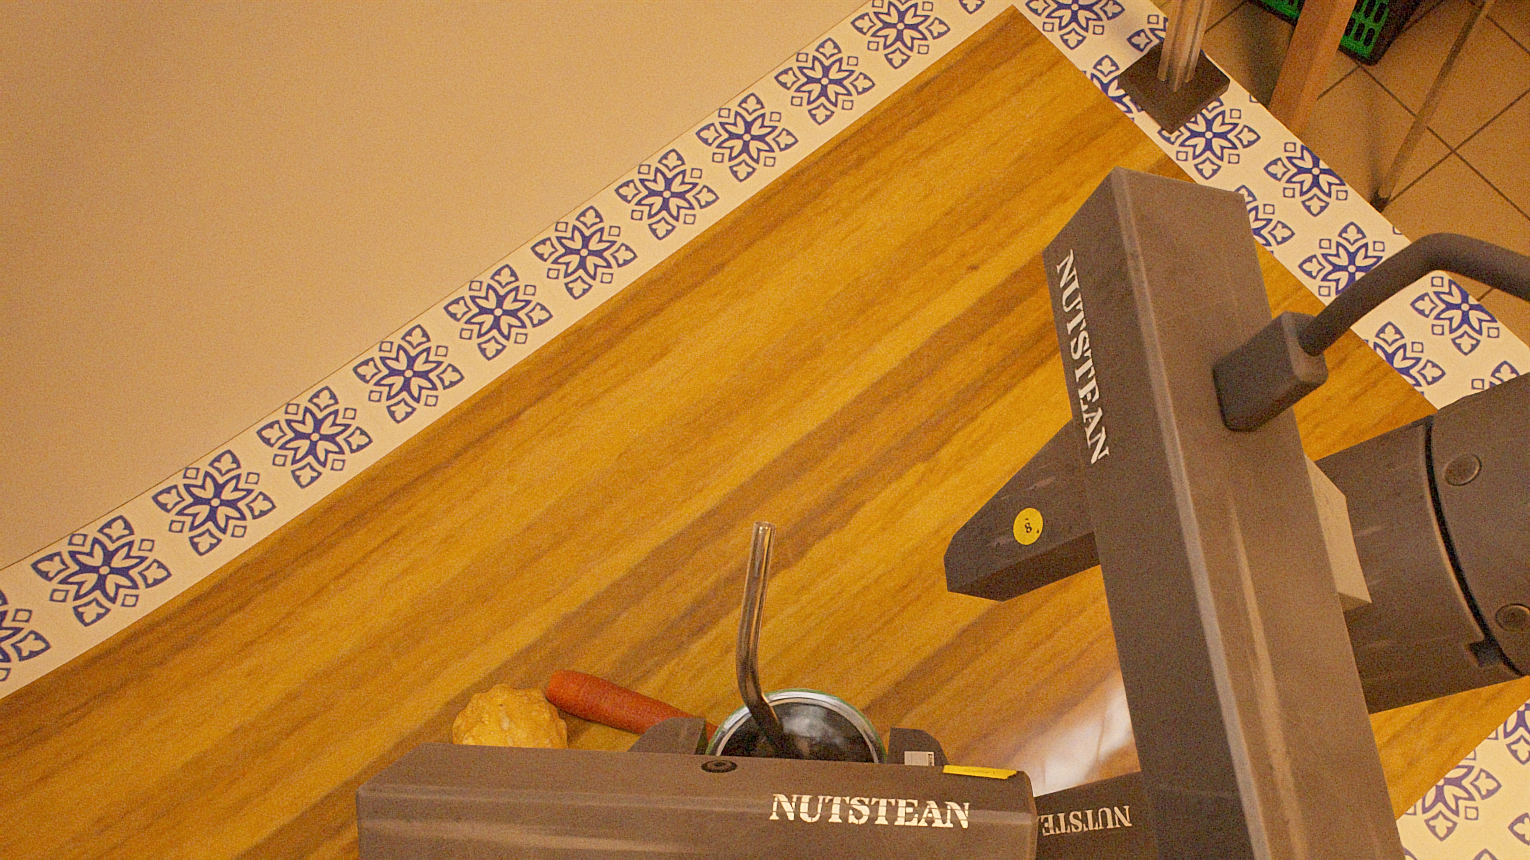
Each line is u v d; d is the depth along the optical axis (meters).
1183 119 0.850
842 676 0.750
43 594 0.764
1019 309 0.820
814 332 0.815
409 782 0.207
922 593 0.765
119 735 0.740
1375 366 0.809
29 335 0.663
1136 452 0.188
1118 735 0.740
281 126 0.655
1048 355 0.811
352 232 0.731
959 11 0.885
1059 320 0.208
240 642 0.755
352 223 0.726
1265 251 0.832
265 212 0.685
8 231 0.621
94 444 0.733
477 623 0.759
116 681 0.749
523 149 0.770
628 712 0.719
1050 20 0.883
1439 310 0.821
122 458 0.752
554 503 0.781
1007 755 0.737
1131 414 0.189
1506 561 0.205
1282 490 0.189
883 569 0.770
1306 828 0.170
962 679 0.750
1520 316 1.661
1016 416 0.799
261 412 0.791
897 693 0.747
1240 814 0.168
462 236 0.790
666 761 0.226
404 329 0.815
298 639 0.756
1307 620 0.183
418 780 0.209
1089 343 0.200
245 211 0.677
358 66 0.657
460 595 0.764
